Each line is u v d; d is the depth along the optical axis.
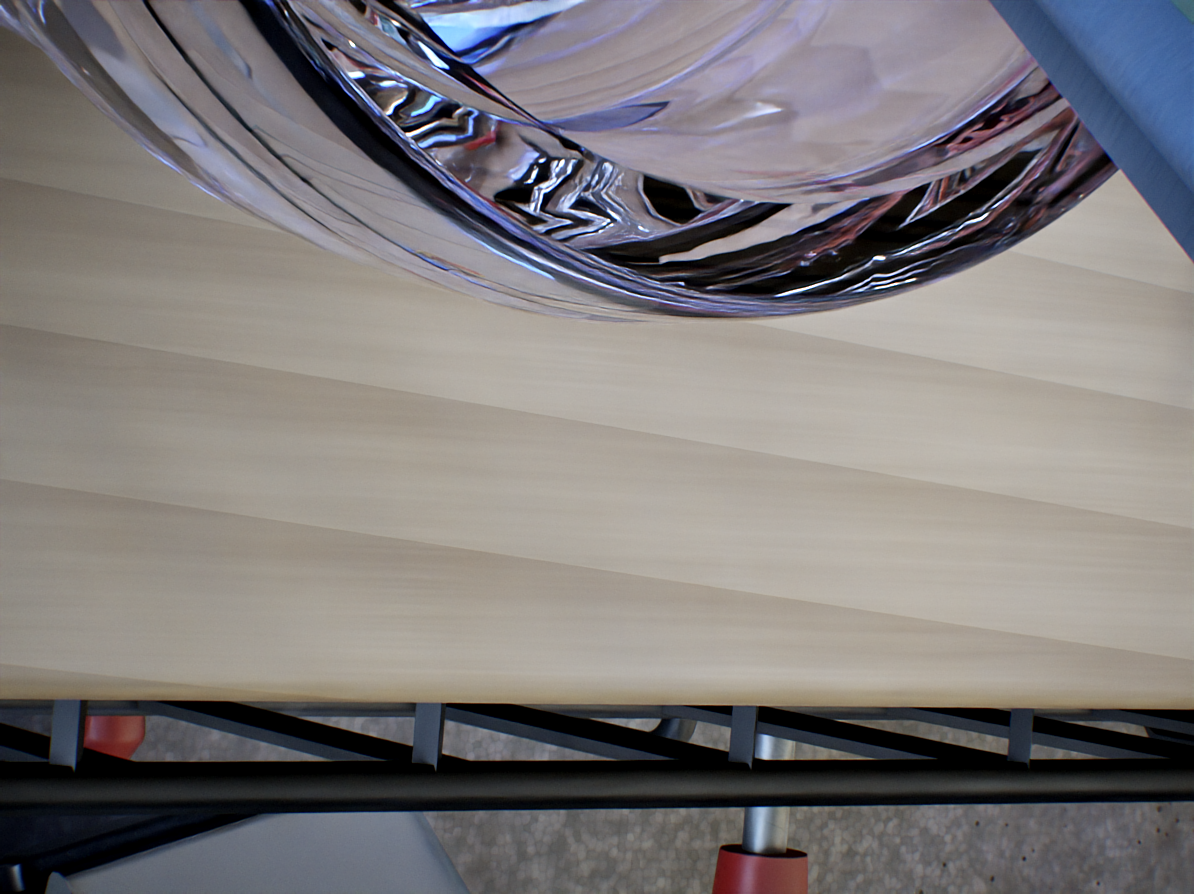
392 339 0.307
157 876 0.923
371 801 0.332
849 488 0.339
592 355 0.320
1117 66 0.059
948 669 0.348
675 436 0.326
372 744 0.358
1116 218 0.357
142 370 0.293
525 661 0.318
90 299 0.289
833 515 0.338
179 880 0.925
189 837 0.937
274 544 0.301
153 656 0.295
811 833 1.212
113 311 0.291
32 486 0.287
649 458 0.324
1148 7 0.060
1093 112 0.063
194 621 0.297
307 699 0.307
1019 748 0.382
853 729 0.412
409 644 0.310
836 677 0.340
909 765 0.372
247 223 0.297
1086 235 0.355
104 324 0.290
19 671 0.288
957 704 0.351
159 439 0.294
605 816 1.159
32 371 0.287
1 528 0.286
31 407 0.287
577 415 0.319
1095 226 0.355
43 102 0.285
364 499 0.306
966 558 0.348
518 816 1.139
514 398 0.315
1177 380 0.364
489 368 0.313
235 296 0.297
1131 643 0.363
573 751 1.150
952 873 1.253
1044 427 0.353
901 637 0.344
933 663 0.347
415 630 0.310
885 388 0.341
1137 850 1.307
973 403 0.347
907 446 0.343
